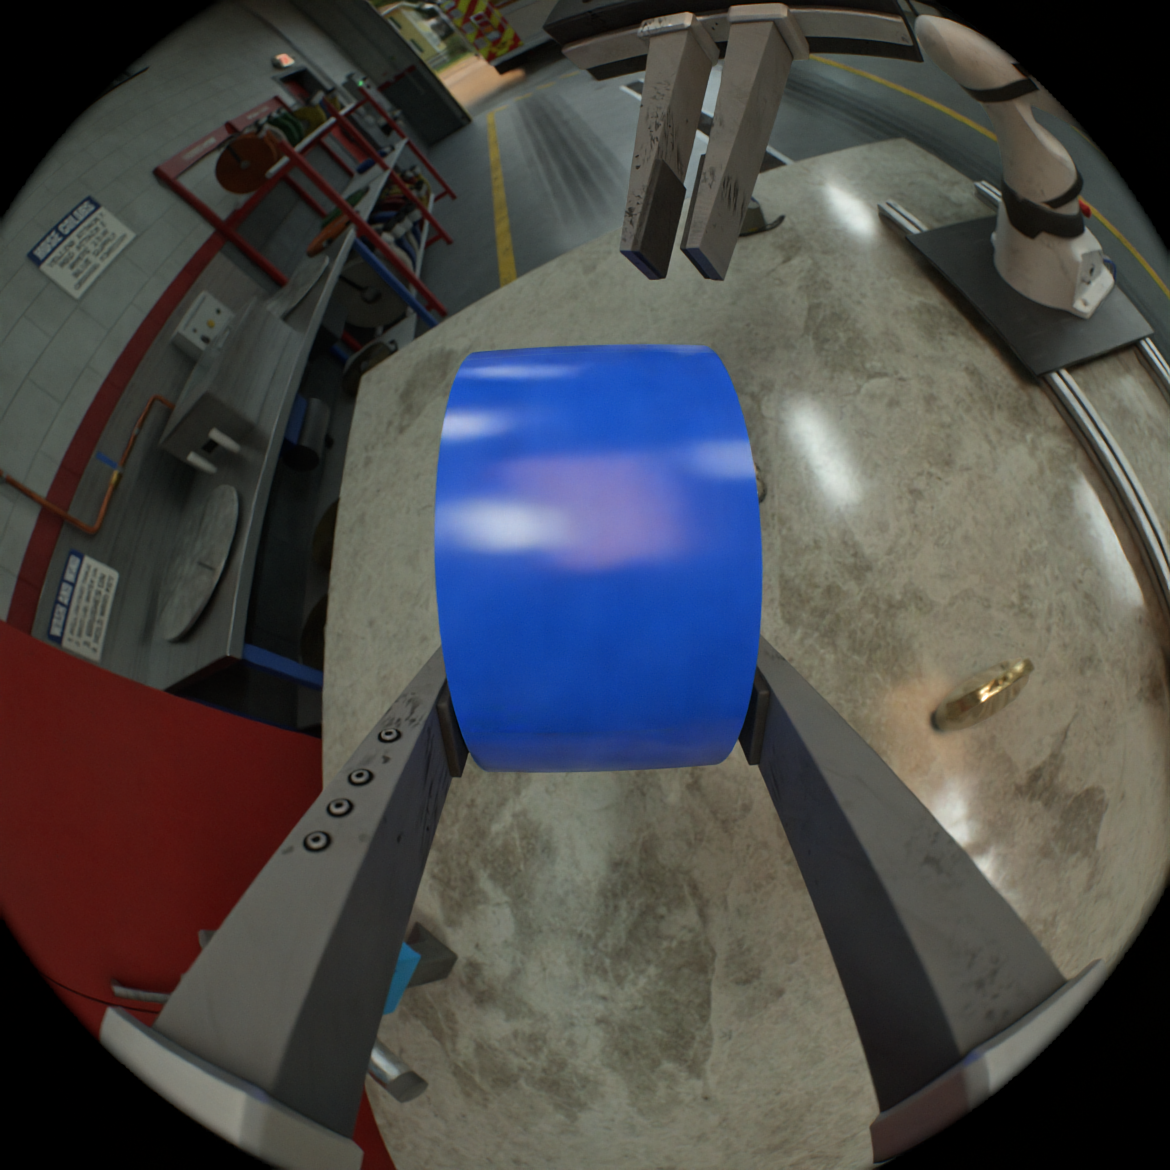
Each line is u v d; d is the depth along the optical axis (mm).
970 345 478
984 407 448
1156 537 278
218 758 793
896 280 560
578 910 451
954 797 341
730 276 697
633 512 78
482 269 2820
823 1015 306
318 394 2432
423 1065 424
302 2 2894
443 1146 348
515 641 79
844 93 2183
